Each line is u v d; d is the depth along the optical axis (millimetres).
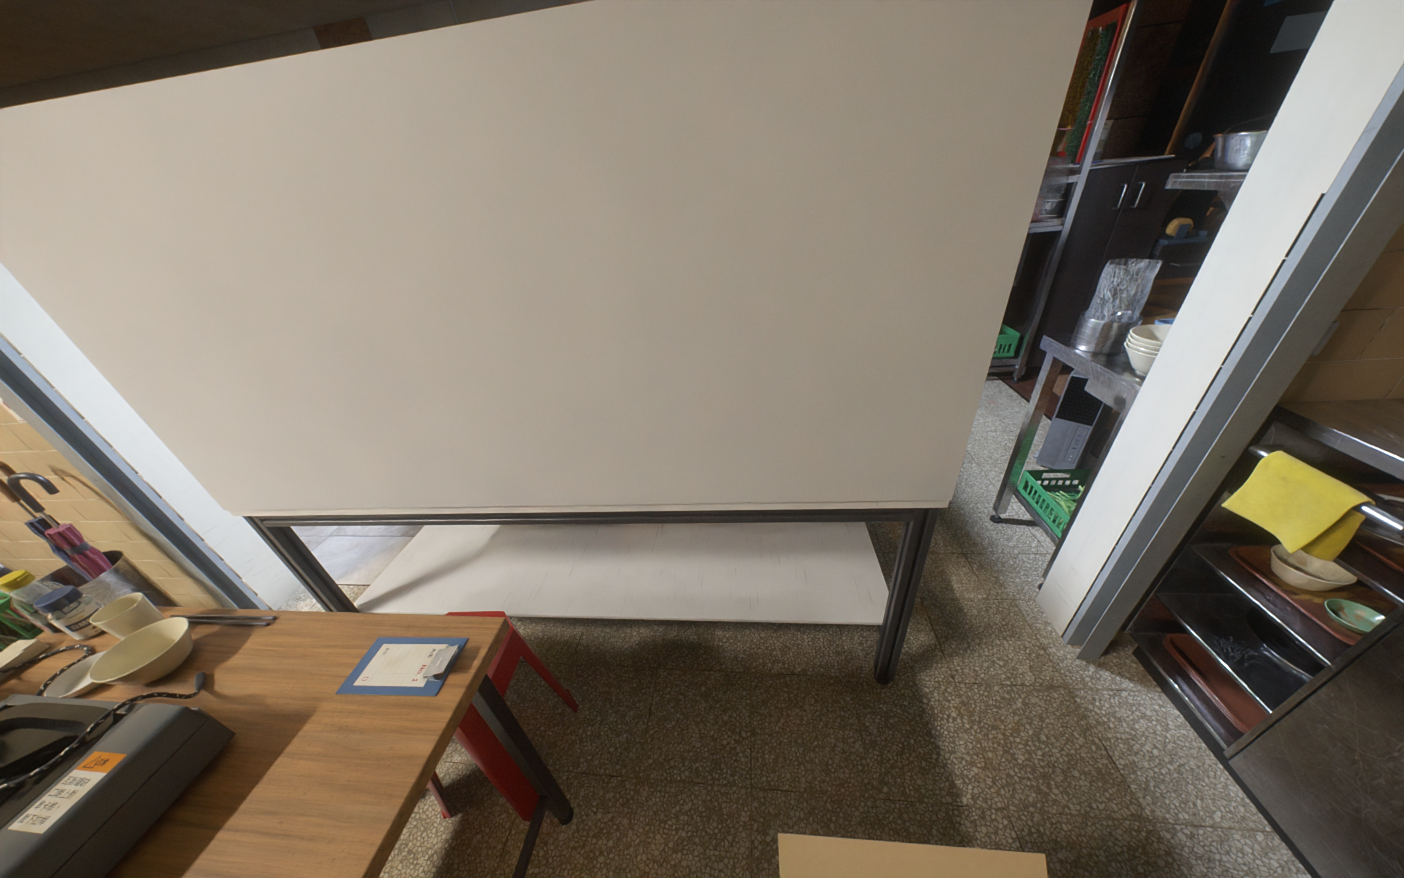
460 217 684
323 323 809
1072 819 999
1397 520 682
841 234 644
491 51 569
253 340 843
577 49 559
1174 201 4231
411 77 592
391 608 1439
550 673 1213
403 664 689
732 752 1185
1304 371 860
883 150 585
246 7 3643
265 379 891
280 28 4095
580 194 650
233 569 1657
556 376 821
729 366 776
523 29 554
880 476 872
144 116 650
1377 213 664
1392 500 843
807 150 593
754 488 920
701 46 546
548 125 607
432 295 758
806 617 1253
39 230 764
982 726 1177
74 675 725
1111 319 1318
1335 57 693
